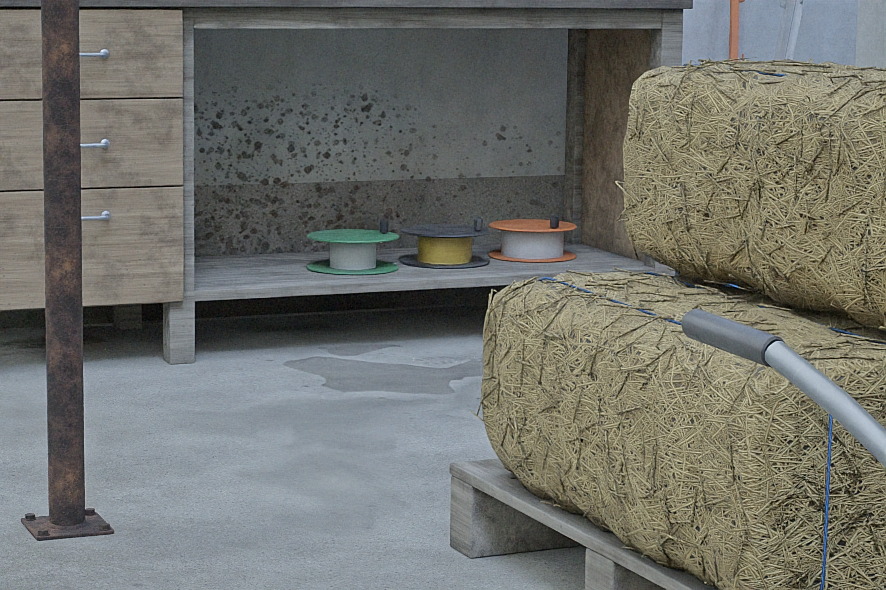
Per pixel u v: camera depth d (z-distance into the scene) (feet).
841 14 20.147
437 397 15.184
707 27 19.610
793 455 8.576
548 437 10.176
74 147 11.258
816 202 9.424
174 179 15.924
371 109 18.454
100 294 15.838
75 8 11.160
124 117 15.703
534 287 10.691
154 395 15.103
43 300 15.678
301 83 18.170
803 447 8.585
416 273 17.235
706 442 8.833
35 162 15.498
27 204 15.522
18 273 15.574
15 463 13.067
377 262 17.668
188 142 15.996
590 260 18.107
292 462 13.206
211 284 16.517
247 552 11.230
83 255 15.743
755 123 9.833
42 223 15.587
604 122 18.596
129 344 17.012
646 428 9.284
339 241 17.047
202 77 17.825
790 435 8.549
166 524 11.747
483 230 17.805
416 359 16.575
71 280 11.352
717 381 8.777
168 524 11.748
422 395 15.244
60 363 11.403
